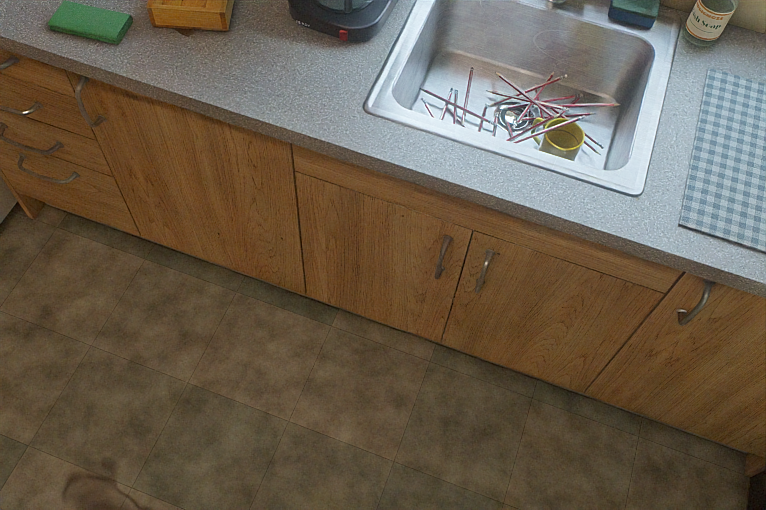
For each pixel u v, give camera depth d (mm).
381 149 1324
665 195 1303
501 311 1700
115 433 1947
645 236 1257
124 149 1699
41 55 1424
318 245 1751
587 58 1589
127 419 1967
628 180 1313
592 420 2029
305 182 1541
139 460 1914
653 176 1324
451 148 1333
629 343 1615
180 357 2063
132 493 1872
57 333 2081
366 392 2038
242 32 1456
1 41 1433
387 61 1430
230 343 2092
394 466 1939
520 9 1552
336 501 1886
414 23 1489
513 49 1637
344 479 1915
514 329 1750
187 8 1408
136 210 1949
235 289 2179
